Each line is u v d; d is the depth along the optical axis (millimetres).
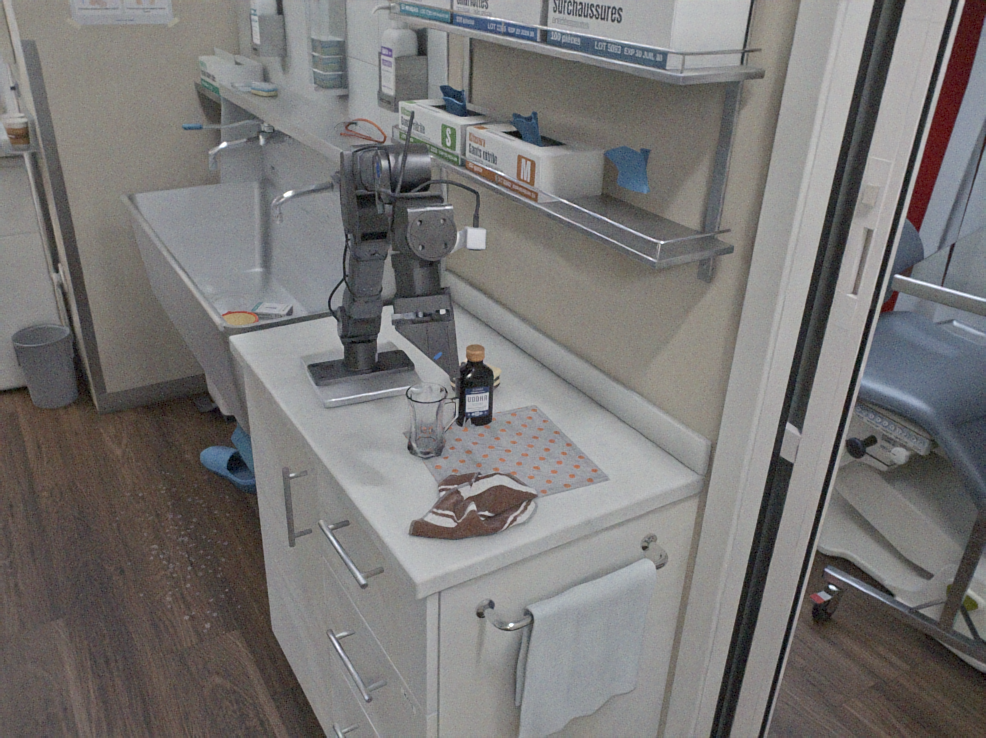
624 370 1454
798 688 2111
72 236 2851
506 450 1366
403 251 1020
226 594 2335
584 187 1349
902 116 1005
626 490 1281
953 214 3319
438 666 1198
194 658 2130
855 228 1088
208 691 2041
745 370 1193
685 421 1347
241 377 1830
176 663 2114
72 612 2258
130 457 2912
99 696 2018
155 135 2858
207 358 2086
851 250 1100
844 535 2607
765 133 1094
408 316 1044
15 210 3024
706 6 1017
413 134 1616
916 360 2509
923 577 2447
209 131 2943
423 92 1815
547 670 1223
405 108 1634
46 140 2696
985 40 3021
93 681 2057
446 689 1222
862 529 2637
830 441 1197
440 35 1726
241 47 2864
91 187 2821
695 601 1401
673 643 1502
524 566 1200
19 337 3144
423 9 1510
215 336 1870
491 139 1398
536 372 1616
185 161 2942
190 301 2025
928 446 2226
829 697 2089
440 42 1732
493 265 1756
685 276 1276
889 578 2438
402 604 1212
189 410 3204
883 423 2323
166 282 2293
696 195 1221
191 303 2021
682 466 1345
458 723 1270
